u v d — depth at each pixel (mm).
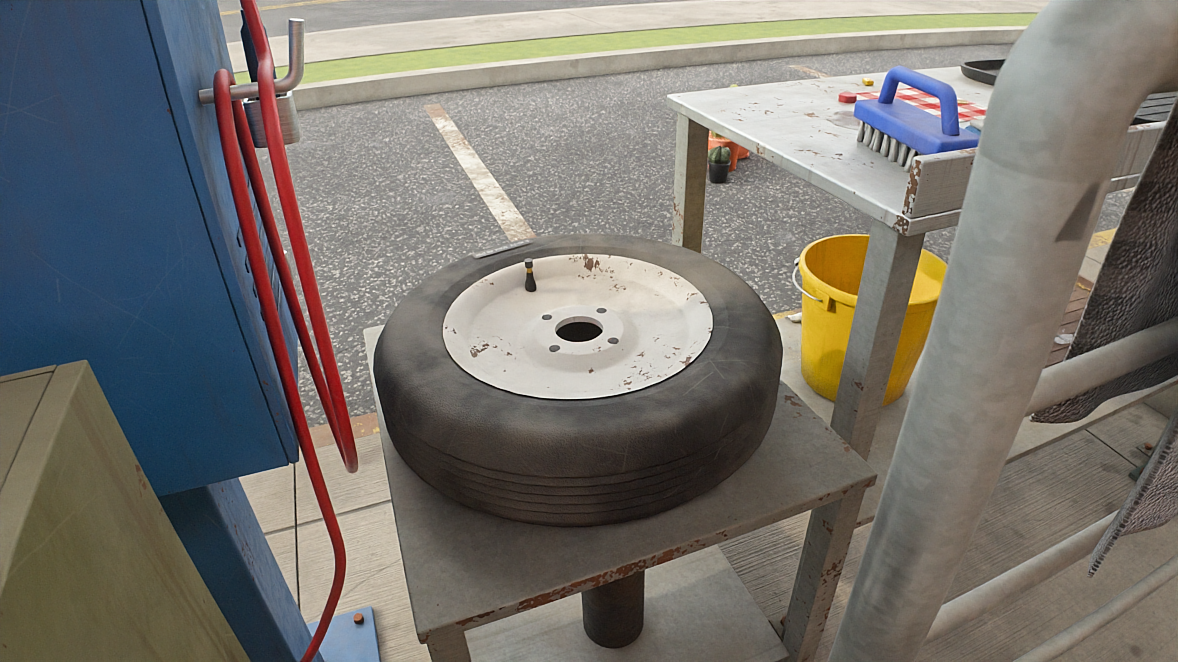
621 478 624
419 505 709
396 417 684
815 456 763
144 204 467
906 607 295
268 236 658
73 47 401
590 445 616
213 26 616
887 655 315
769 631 966
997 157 199
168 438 561
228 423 577
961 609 364
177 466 577
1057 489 1367
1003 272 208
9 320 463
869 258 726
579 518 646
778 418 820
